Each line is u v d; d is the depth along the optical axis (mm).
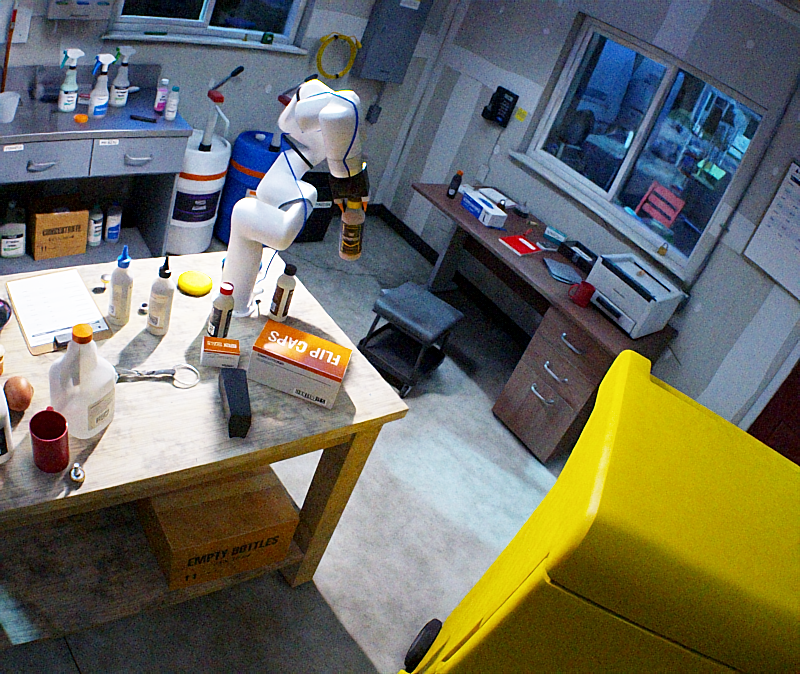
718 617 801
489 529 2527
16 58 2310
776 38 2290
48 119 2241
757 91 2449
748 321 2707
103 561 1566
